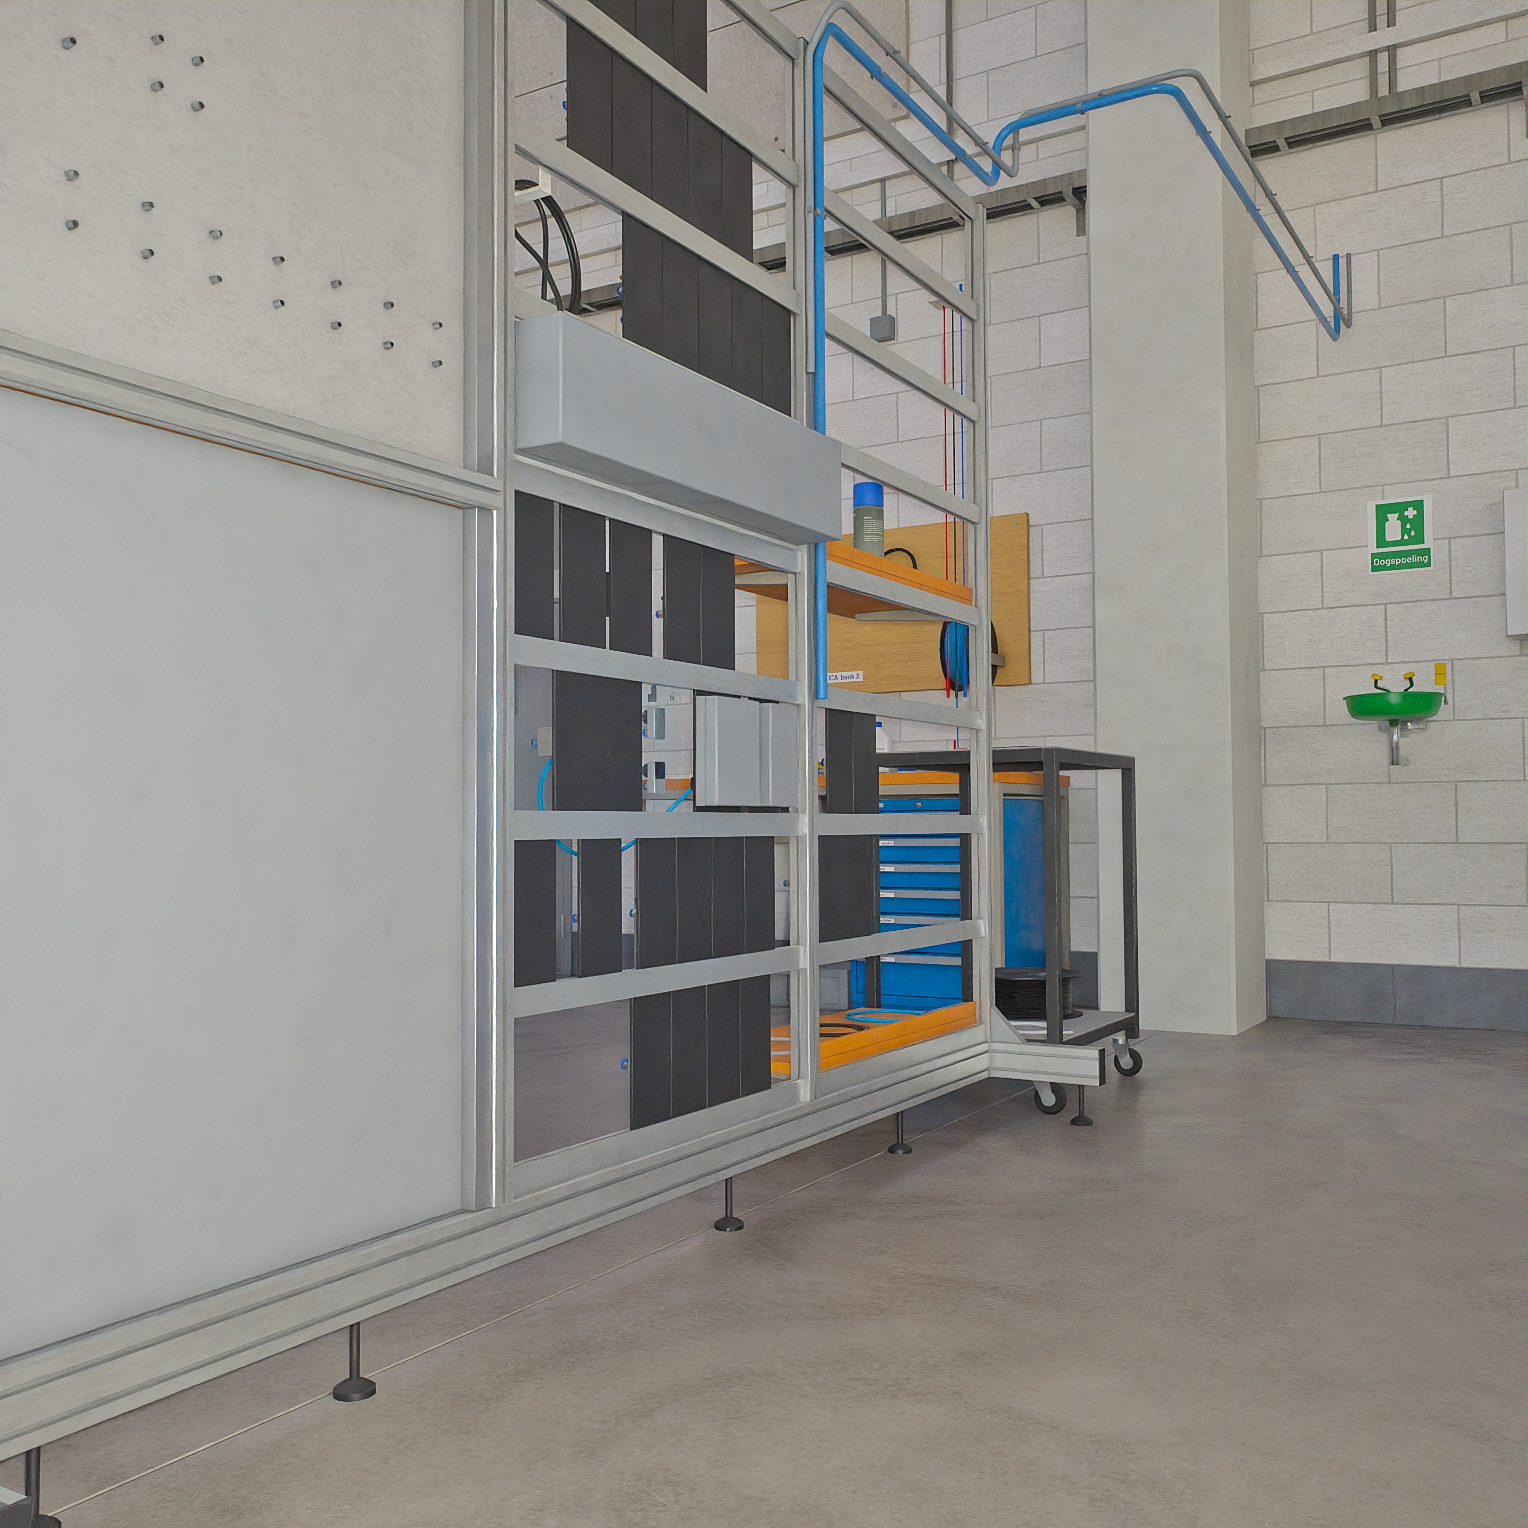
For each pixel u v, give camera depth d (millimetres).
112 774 1484
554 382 1958
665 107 2349
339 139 1767
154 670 1529
